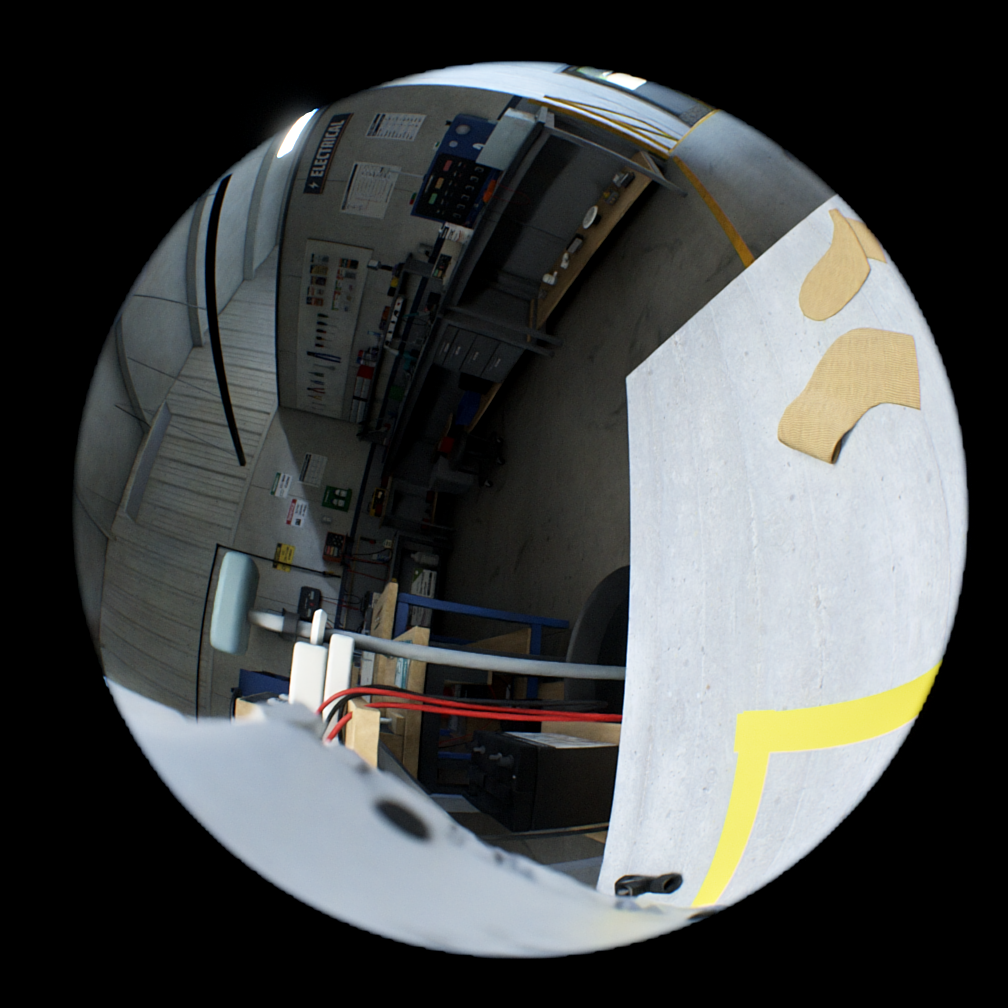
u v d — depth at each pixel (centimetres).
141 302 236.2
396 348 400.4
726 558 38.8
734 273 140.6
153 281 238.4
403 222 267.2
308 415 500.0
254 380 483.1
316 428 499.2
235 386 469.1
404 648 74.6
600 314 254.0
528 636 200.9
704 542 42.3
